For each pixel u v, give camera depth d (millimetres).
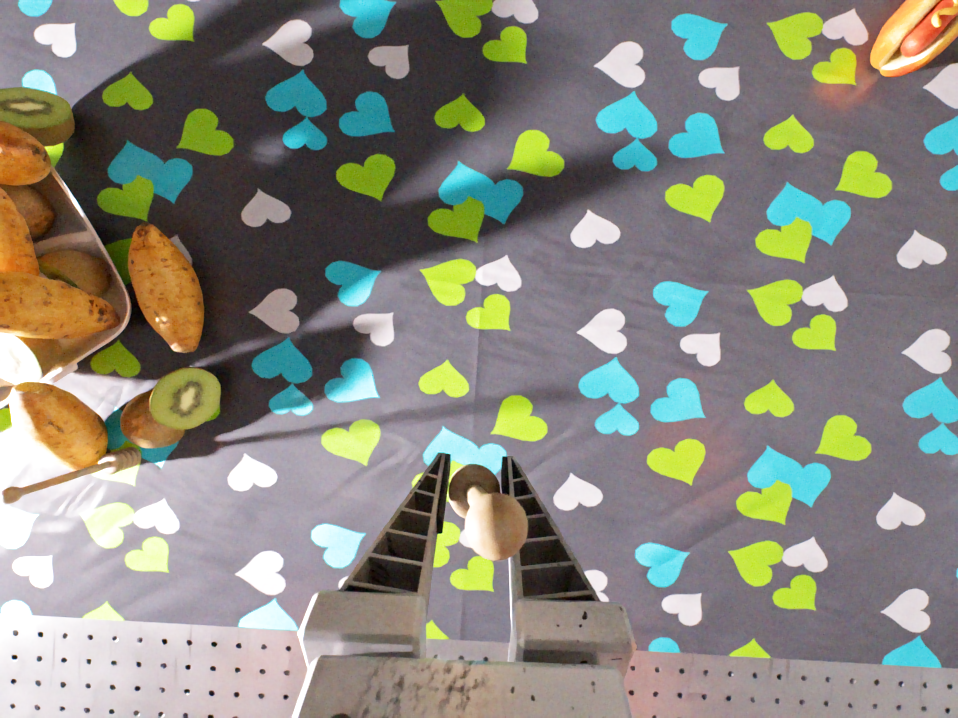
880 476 408
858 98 401
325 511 406
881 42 374
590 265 403
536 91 399
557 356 404
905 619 410
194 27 397
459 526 407
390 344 403
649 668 411
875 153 402
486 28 398
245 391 403
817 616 410
